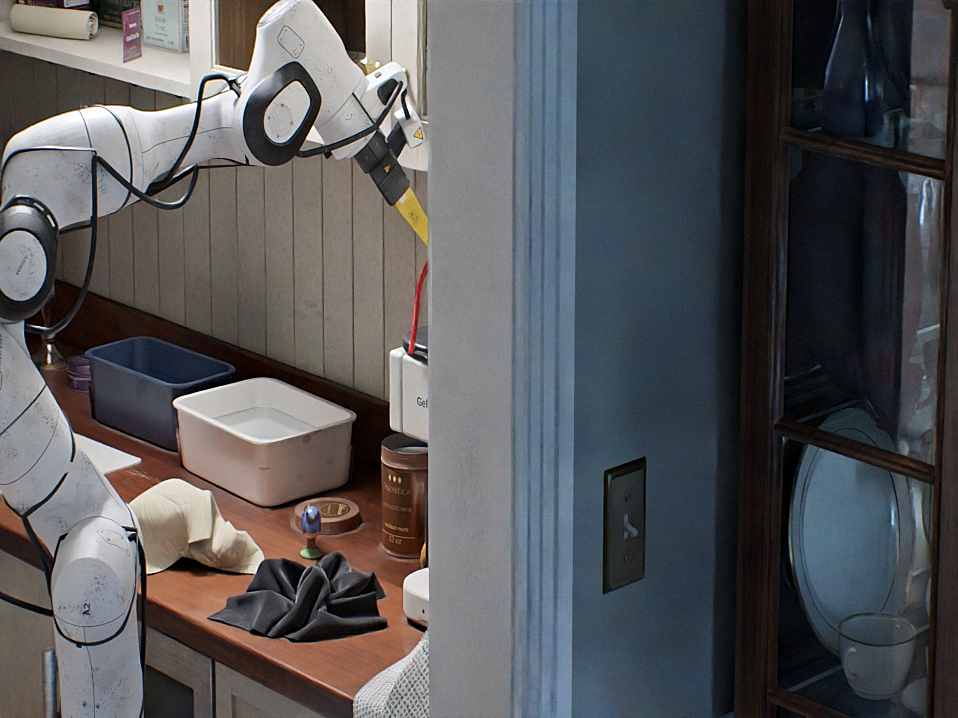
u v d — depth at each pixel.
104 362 4.455
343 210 4.297
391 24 3.661
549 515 3.051
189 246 4.633
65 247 4.933
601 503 3.137
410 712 3.369
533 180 2.962
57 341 4.976
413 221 3.523
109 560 3.273
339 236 4.313
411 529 3.912
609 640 3.181
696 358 3.225
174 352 4.541
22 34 4.523
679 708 3.295
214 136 3.513
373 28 3.688
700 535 3.278
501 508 3.036
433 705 3.175
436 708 3.172
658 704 3.264
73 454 3.323
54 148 3.302
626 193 3.093
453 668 3.138
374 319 4.272
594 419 3.107
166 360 4.559
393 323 4.237
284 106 3.413
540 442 3.033
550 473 3.043
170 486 3.881
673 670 3.276
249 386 4.380
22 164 3.300
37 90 4.937
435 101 3.033
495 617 3.069
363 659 3.570
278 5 3.463
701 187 3.188
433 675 3.168
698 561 3.282
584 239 3.052
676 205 3.160
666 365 3.187
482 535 3.068
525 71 2.928
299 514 4.038
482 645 3.093
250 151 3.424
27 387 3.296
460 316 3.048
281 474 4.121
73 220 3.348
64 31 4.472
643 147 3.103
